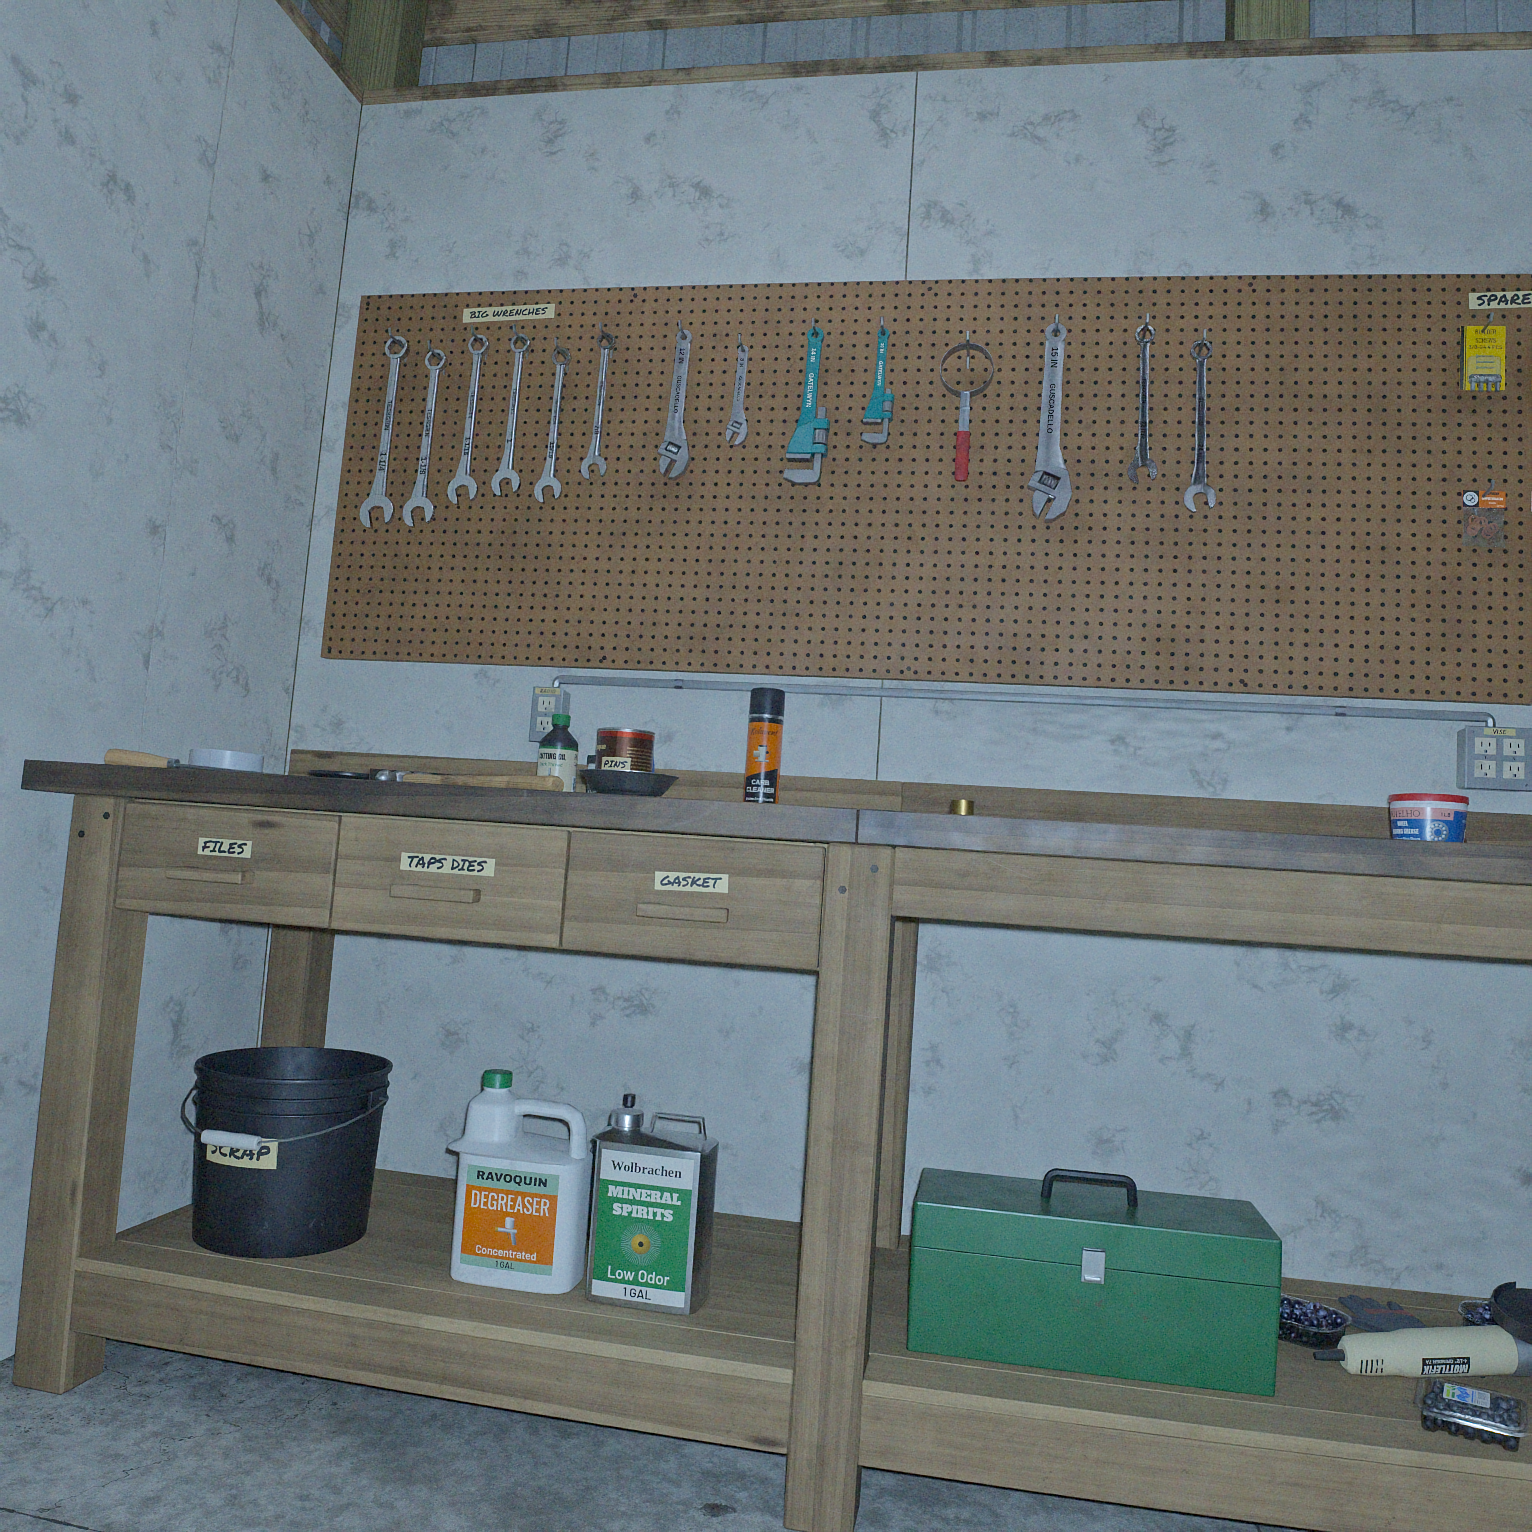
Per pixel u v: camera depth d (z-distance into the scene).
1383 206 2.162
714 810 1.546
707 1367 1.520
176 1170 2.151
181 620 2.101
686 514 2.312
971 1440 1.458
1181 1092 2.063
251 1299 1.640
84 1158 1.712
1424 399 2.089
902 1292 1.812
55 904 1.842
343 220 2.534
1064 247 2.261
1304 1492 1.385
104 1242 1.757
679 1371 1.530
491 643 2.355
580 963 2.279
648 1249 1.676
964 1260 1.584
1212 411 2.154
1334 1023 2.031
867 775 2.220
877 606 2.225
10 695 1.736
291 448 2.399
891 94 2.357
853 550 2.245
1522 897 1.413
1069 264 2.255
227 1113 1.772
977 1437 1.457
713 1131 2.200
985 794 2.159
